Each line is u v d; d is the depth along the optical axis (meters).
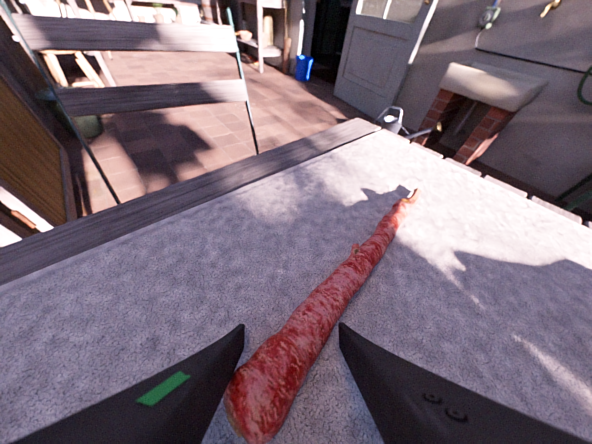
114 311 0.135
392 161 0.300
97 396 0.107
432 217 0.227
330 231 0.199
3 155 0.661
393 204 0.217
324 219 0.209
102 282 0.146
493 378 0.131
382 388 0.065
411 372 0.066
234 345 0.102
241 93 0.564
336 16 4.174
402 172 0.283
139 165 1.394
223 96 0.545
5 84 0.919
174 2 3.420
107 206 1.133
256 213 0.205
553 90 1.445
